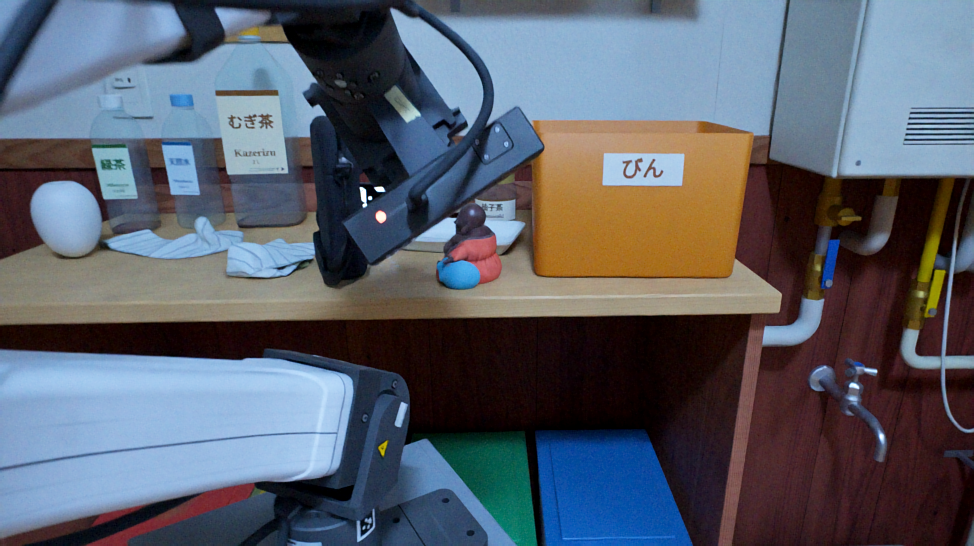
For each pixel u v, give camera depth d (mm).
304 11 192
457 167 340
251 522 437
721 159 657
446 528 418
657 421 1117
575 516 920
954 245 1046
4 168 1020
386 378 354
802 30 926
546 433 1144
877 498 1336
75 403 193
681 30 1004
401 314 653
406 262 771
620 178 664
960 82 798
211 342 1150
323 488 355
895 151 825
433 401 1211
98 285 687
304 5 190
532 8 984
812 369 1220
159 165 1027
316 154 653
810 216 1112
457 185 341
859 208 1110
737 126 1060
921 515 1356
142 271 737
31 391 179
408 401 382
